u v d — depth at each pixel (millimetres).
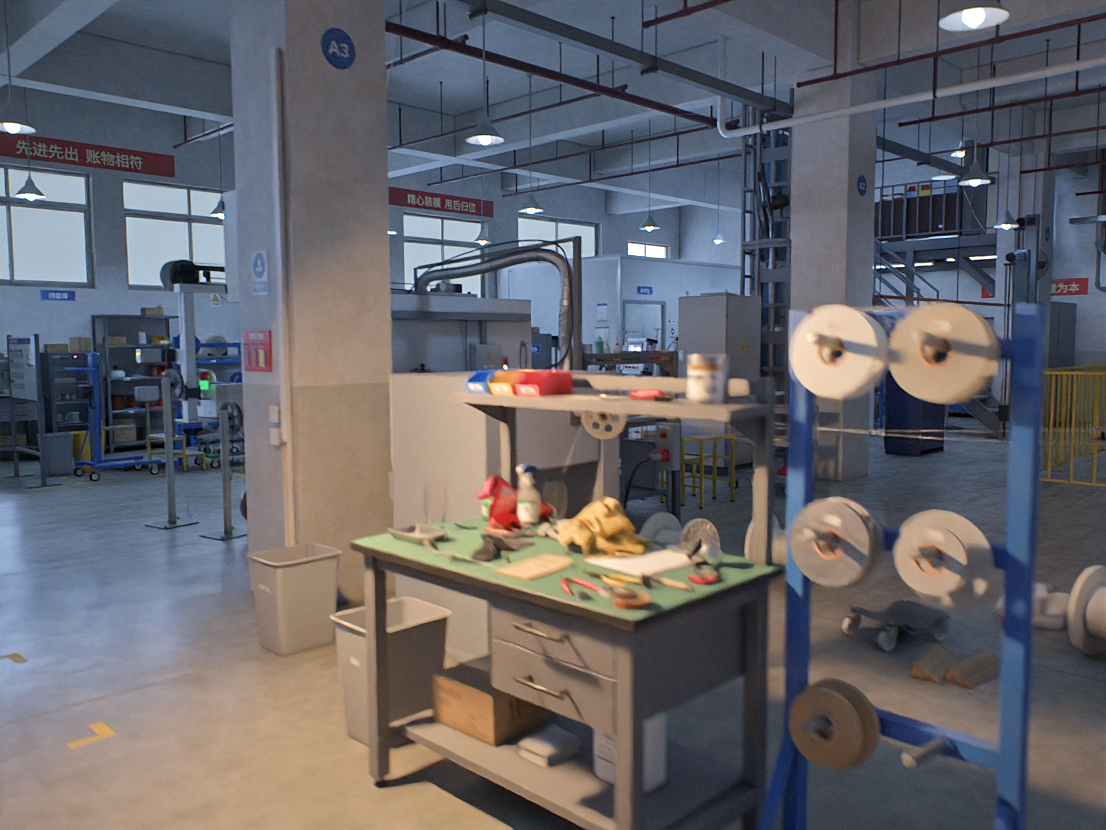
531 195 11111
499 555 2609
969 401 13050
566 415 4185
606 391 4379
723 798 2439
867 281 9098
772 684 3698
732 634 2449
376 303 4907
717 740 3184
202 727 3318
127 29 9332
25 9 7703
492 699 2712
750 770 2500
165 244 12572
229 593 5092
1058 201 15190
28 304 11247
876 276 14631
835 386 2162
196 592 5116
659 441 6541
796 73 8991
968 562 2047
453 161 13288
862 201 8924
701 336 9413
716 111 12824
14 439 9580
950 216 13922
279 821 2663
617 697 2095
